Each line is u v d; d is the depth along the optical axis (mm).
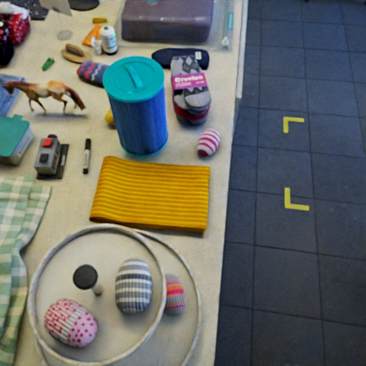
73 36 1308
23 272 817
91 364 509
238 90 1160
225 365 1361
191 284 776
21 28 1261
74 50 1233
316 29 2406
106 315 559
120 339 540
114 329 548
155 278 587
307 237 1621
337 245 1596
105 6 1400
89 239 629
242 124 1991
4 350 724
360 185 1754
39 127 1079
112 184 902
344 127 1950
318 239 1614
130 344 536
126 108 796
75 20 1359
